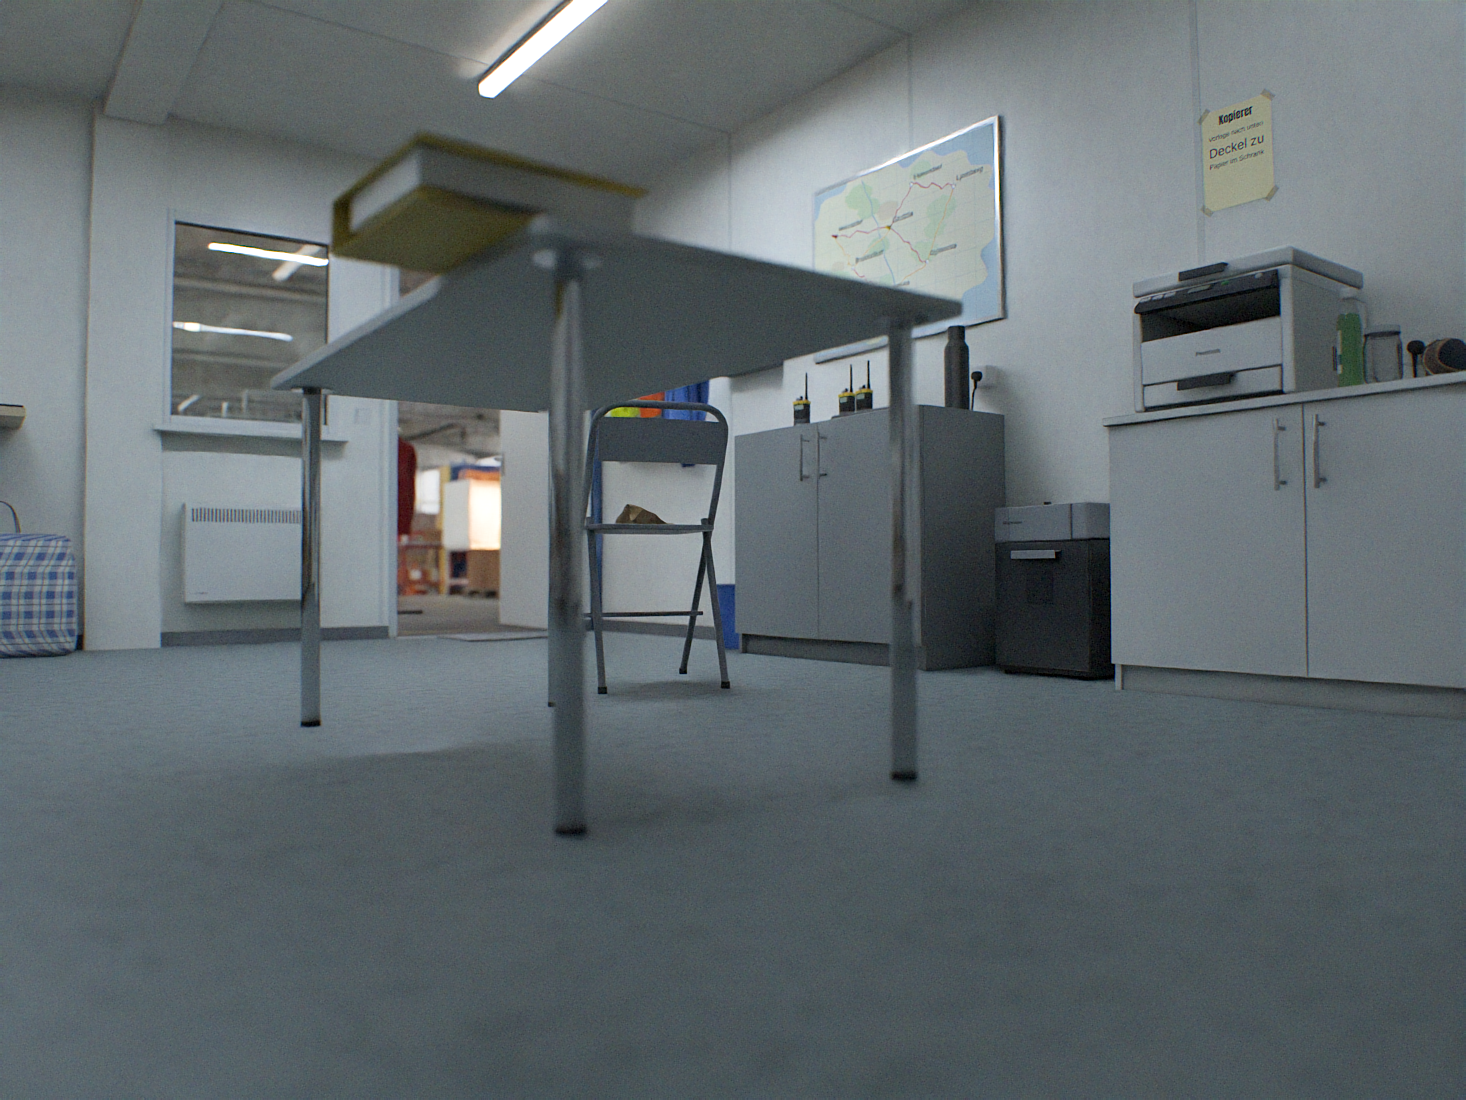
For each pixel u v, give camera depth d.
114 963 0.871
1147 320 2.837
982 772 1.724
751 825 1.374
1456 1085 0.644
